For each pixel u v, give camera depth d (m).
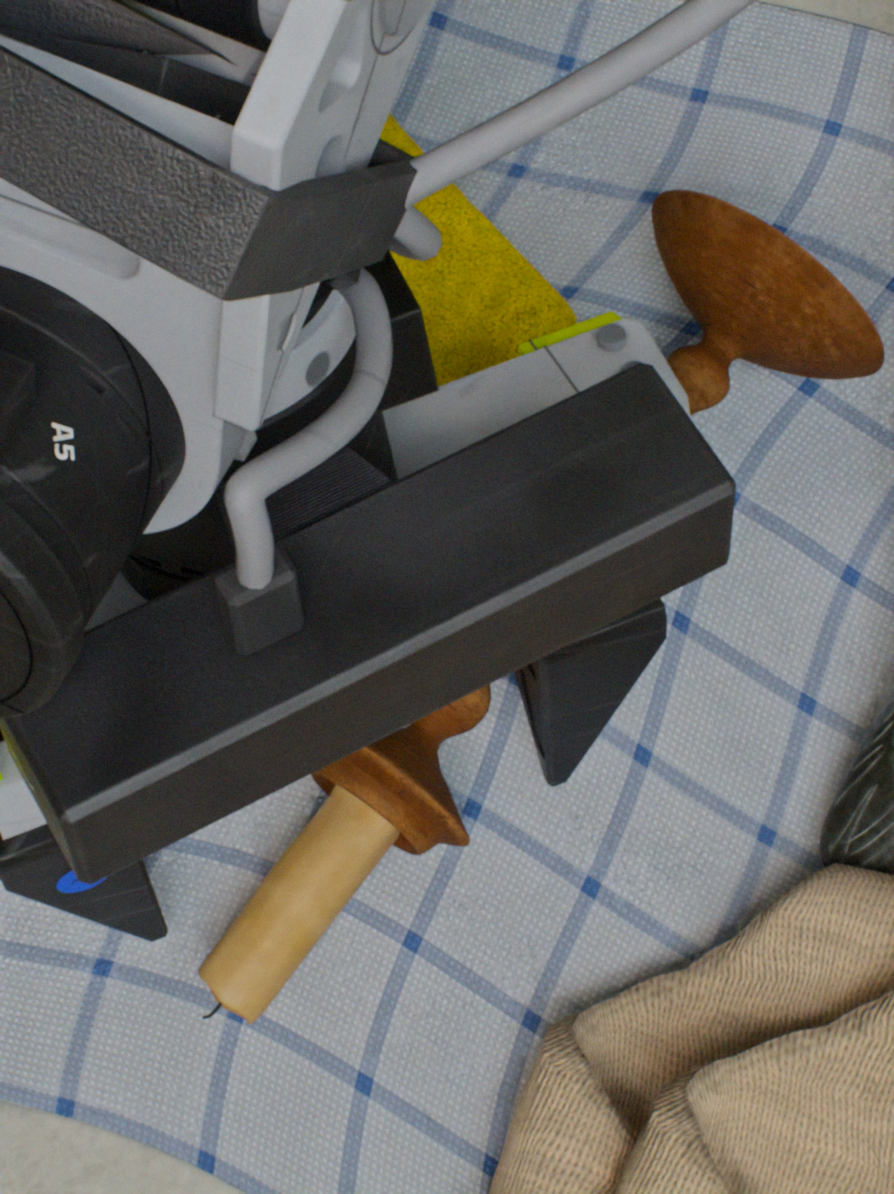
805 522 0.679
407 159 0.476
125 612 0.511
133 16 0.484
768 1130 0.599
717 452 0.687
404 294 0.544
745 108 0.716
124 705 0.501
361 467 0.529
